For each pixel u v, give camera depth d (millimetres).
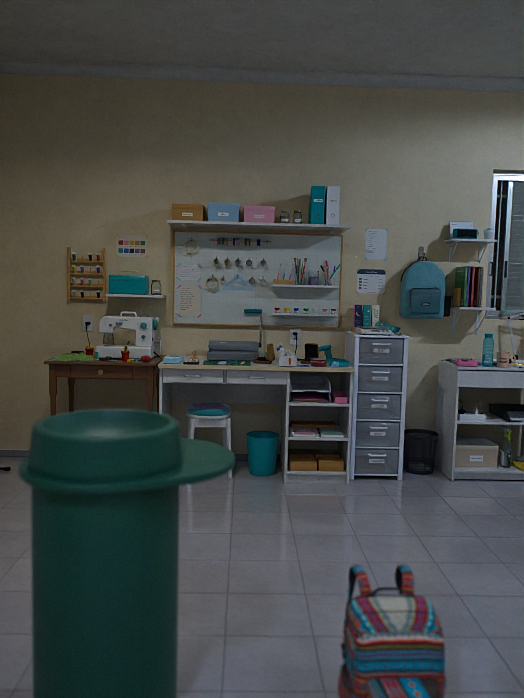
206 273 4408
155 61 4177
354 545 3082
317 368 3947
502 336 4537
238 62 4157
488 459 4251
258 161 4372
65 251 4389
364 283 4472
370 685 1673
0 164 4321
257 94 4330
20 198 4346
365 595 1835
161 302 4441
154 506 1653
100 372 3961
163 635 1720
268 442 4149
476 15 3368
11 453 4500
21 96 4284
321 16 3428
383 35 3661
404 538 3185
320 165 4387
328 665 2089
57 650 1632
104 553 1594
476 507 3677
